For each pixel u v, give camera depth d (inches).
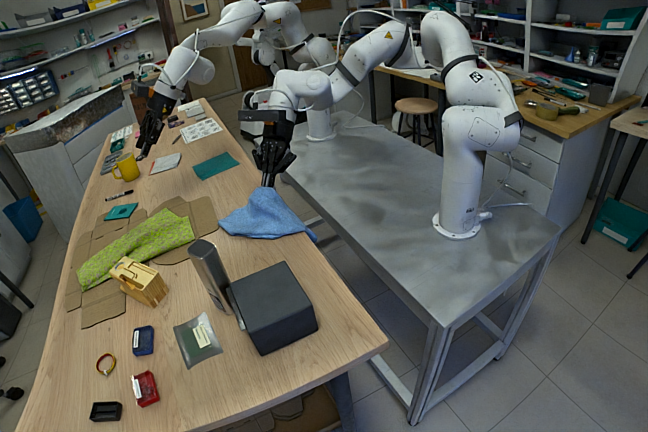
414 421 36.71
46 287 70.52
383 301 58.13
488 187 36.26
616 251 55.12
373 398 43.51
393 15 102.48
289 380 18.63
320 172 43.87
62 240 89.07
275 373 19.12
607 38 54.19
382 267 29.05
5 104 94.76
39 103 102.59
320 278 25.31
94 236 34.16
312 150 49.65
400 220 33.70
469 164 25.81
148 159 50.93
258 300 20.45
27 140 61.05
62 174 64.63
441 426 37.80
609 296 47.15
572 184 53.05
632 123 41.41
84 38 98.17
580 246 58.91
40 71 97.29
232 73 188.36
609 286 48.84
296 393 18.49
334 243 72.63
